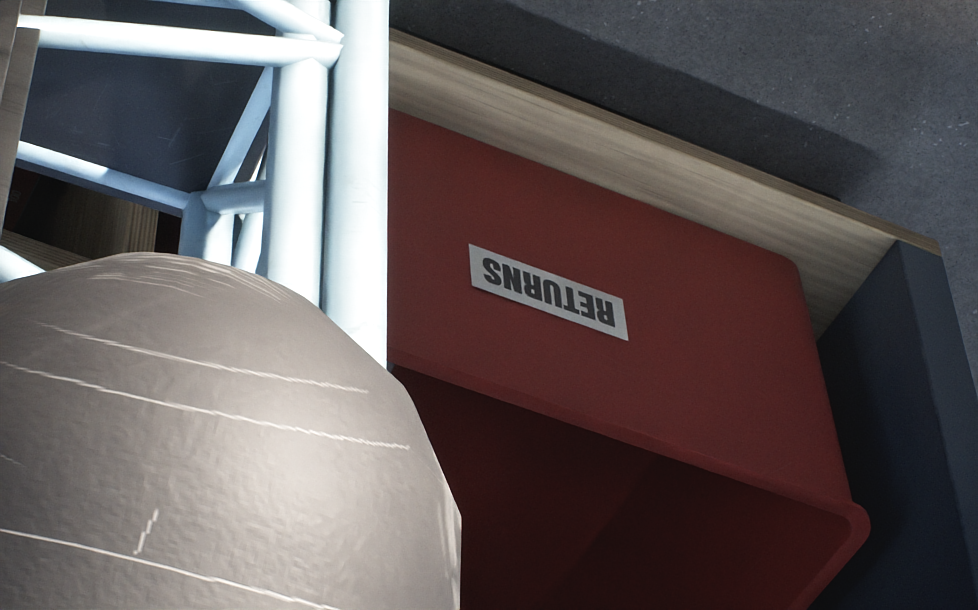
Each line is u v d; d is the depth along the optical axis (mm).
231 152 865
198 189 877
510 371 1510
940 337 1686
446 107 1667
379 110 777
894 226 1762
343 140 760
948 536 1552
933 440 1610
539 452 1880
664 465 1866
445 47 1772
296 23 801
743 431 1577
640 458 1887
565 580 1966
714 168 1707
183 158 868
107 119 855
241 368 90
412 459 93
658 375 1578
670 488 1844
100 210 1473
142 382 88
